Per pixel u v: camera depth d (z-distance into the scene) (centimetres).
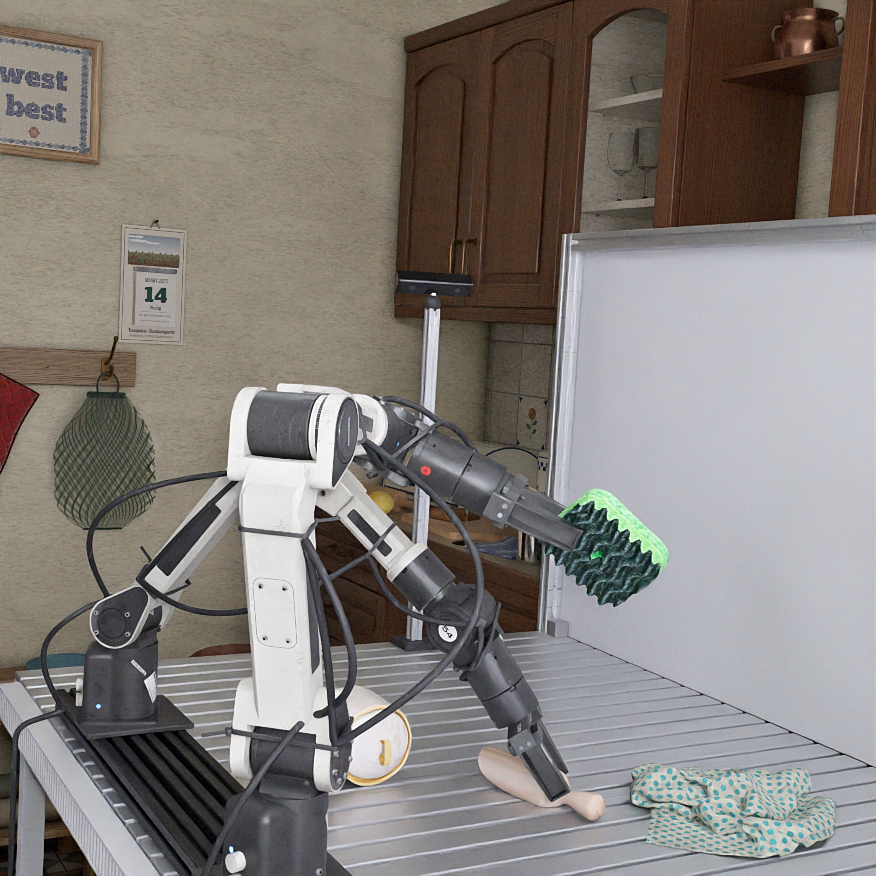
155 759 145.5
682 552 200.6
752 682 186.8
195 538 152.5
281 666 107.7
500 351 381.7
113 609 153.6
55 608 331.6
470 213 332.5
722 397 192.7
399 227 365.6
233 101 340.5
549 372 359.8
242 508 103.5
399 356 373.0
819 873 132.5
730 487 191.0
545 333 361.5
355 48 356.0
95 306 328.4
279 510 102.5
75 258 324.6
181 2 331.0
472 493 128.3
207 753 148.4
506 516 124.6
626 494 213.2
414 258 358.4
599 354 220.0
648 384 208.2
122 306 331.4
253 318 349.7
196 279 340.6
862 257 169.1
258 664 108.3
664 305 204.8
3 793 309.2
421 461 128.5
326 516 341.6
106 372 326.6
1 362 317.1
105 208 327.0
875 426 167.0
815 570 176.0
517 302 312.8
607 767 160.5
